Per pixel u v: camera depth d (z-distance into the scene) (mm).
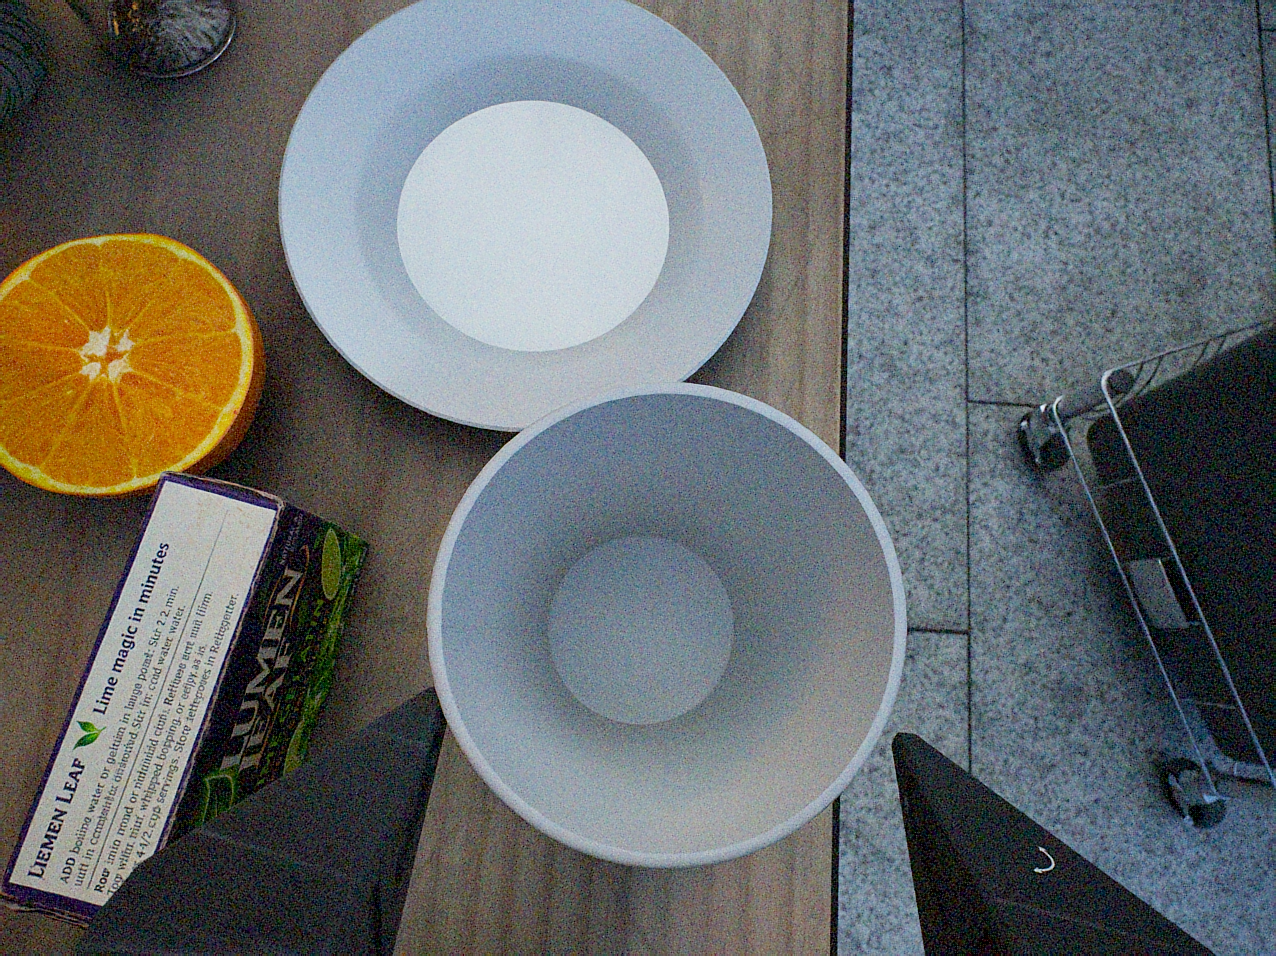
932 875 133
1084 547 1155
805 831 245
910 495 1151
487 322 260
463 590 154
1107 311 1222
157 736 170
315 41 278
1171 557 935
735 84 287
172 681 172
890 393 1175
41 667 238
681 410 158
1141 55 1303
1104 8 1314
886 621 150
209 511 178
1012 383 1191
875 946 1045
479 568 162
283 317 261
